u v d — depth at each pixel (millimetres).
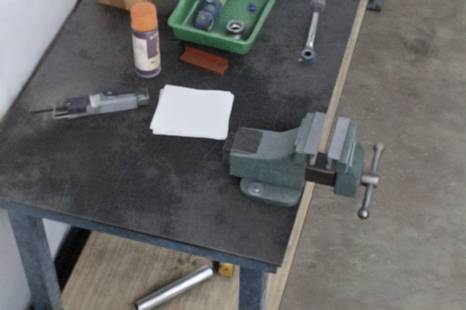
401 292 2930
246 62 2333
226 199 2028
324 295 2919
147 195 2032
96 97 2184
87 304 2671
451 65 3664
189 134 2148
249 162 1997
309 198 2954
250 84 2278
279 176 2003
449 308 2892
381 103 3512
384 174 3268
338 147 1904
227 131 2168
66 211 1999
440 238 3078
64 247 2933
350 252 3034
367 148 3352
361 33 3790
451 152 3344
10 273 2545
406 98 3533
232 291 2709
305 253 3029
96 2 2489
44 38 2423
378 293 2927
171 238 1954
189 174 2076
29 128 2166
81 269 2755
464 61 3681
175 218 1990
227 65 2312
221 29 2413
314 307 2888
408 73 3629
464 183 3244
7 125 2172
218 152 2122
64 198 2023
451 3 3932
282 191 2022
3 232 2435
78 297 2687
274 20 2447
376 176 1976
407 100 3525
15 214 2171
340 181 1962
